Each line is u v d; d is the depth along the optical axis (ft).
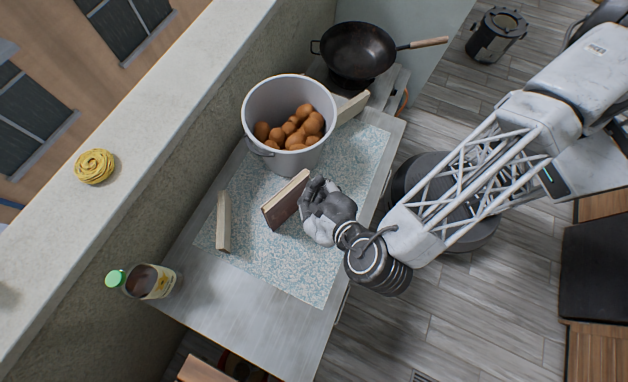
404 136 6.494
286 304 2.637
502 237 5.574
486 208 1.225
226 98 2.902
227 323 2.563
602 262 4.526
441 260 5.369
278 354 2.472
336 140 3.376
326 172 3.199
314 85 2.739
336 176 3.181
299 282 2.714
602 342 4.134
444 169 5.054
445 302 5.068
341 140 3.377
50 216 1.947
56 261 1.826
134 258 2.520
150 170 2.144
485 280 5.235
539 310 5.044
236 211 2.991
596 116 1.006
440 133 6.550
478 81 7.222
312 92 2.833
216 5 2.872
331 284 2.712
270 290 2.684
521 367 4.684
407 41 5.346
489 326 4.924
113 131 2.236
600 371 3.995
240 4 2.886
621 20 1.073
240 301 2.639
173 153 2.435
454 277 5.246
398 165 6.184
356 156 3.292
